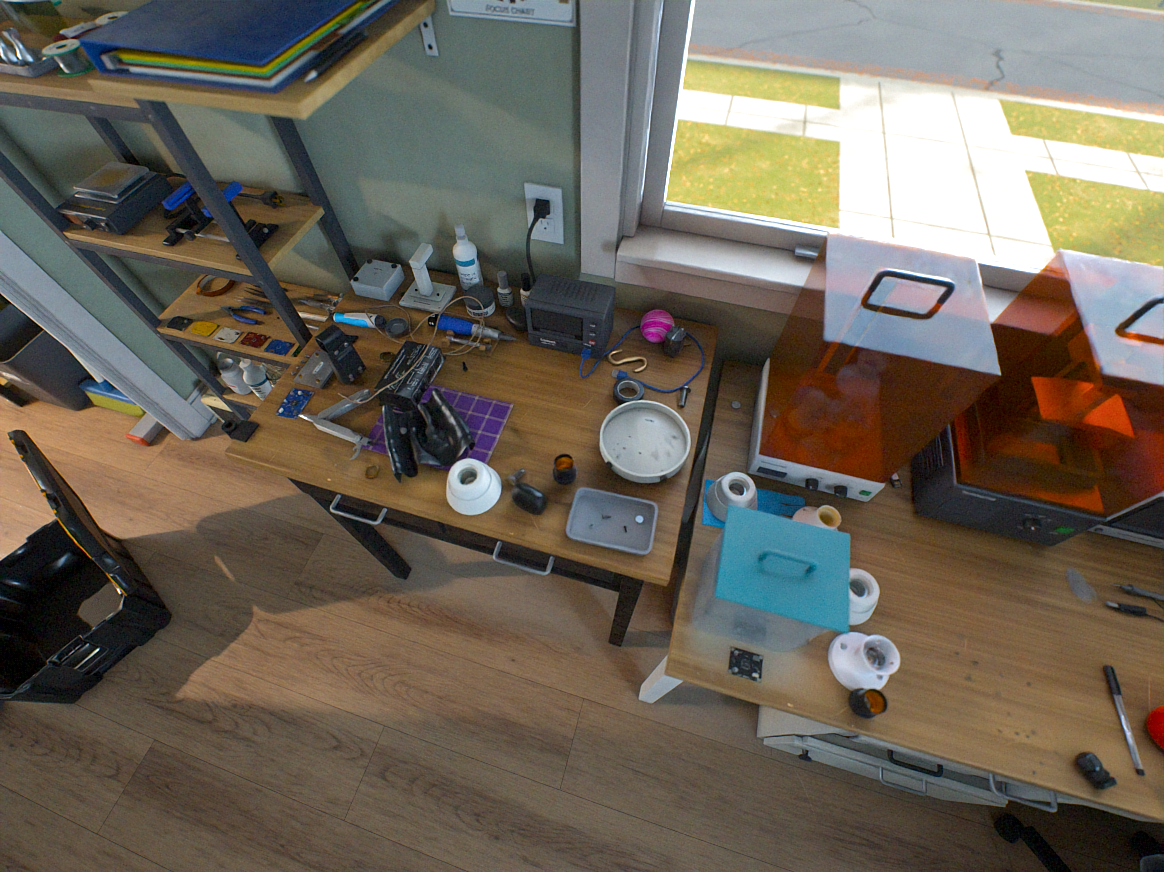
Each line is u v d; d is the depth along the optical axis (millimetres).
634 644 1485
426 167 935
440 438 874
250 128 973
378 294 1069
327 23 595
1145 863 852
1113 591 815
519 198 933
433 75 791
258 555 1646
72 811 1270
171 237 976
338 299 1272
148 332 1635
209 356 1875
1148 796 663
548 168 867
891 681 750
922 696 738
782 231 880
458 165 912
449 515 809
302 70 567
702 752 1335
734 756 1328
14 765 1325
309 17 580
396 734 1366
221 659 1473
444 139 878
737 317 1014
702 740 1350
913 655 769
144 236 993
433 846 1232
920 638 782
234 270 945
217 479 1802
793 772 1306
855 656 736
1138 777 676
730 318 1022
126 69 582
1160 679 742
